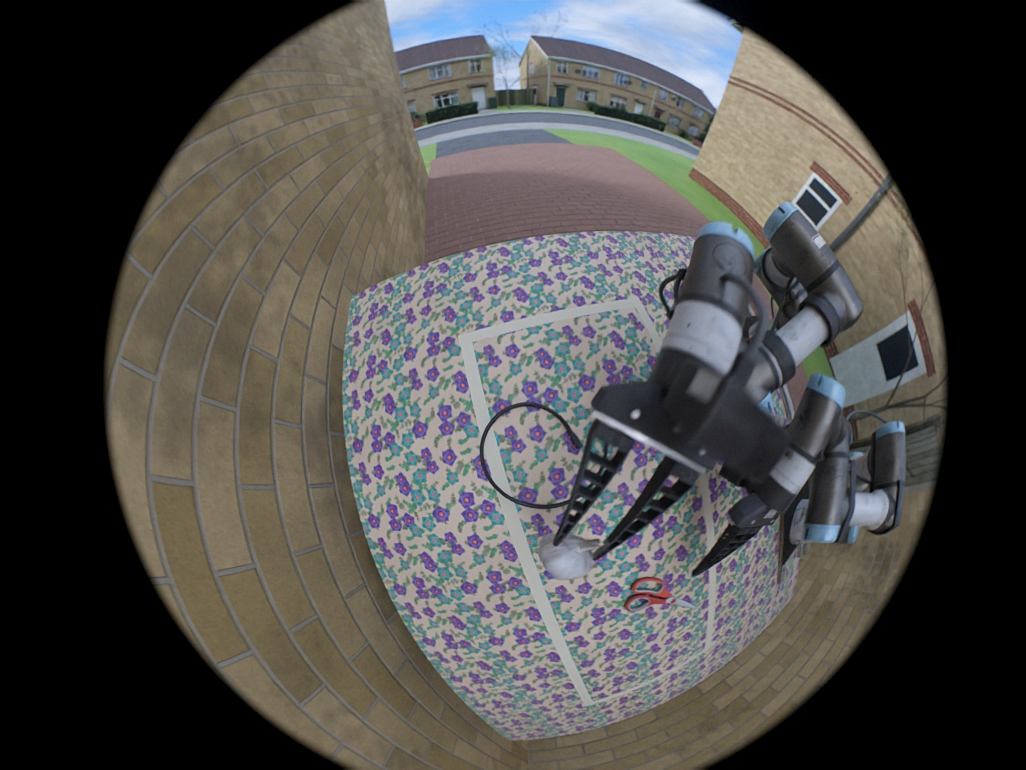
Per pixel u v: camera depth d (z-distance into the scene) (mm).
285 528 159
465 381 348
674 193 2184
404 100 798
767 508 131
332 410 382
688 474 141
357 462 307
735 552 239
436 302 395
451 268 422
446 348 366
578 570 160
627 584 247
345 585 209
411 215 1267
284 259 231
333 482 318
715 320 113
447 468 310
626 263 429
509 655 200
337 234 421
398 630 239
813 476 106
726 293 108
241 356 150
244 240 110
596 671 174
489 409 336
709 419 68
